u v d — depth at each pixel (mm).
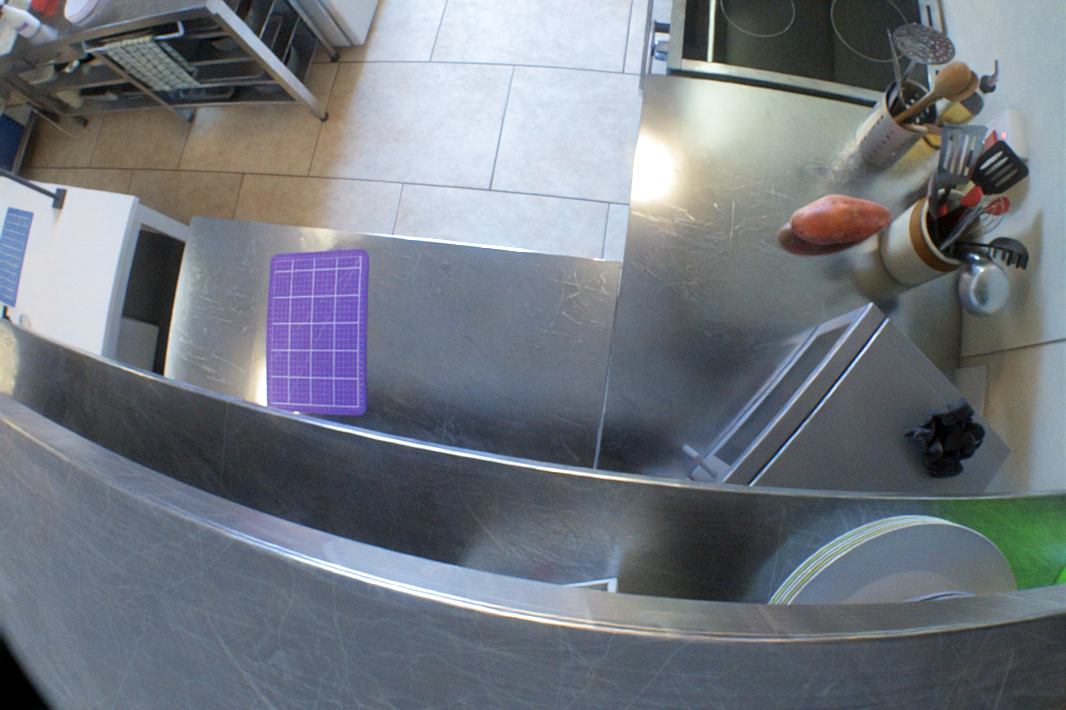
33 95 1840
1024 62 825
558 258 1101
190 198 2151
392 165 2115
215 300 1124
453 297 1098
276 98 2000
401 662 125
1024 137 834
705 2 1164
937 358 1034
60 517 134
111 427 428
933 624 125
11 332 452
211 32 1494
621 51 2147
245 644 126
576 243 2032
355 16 2047
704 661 122
